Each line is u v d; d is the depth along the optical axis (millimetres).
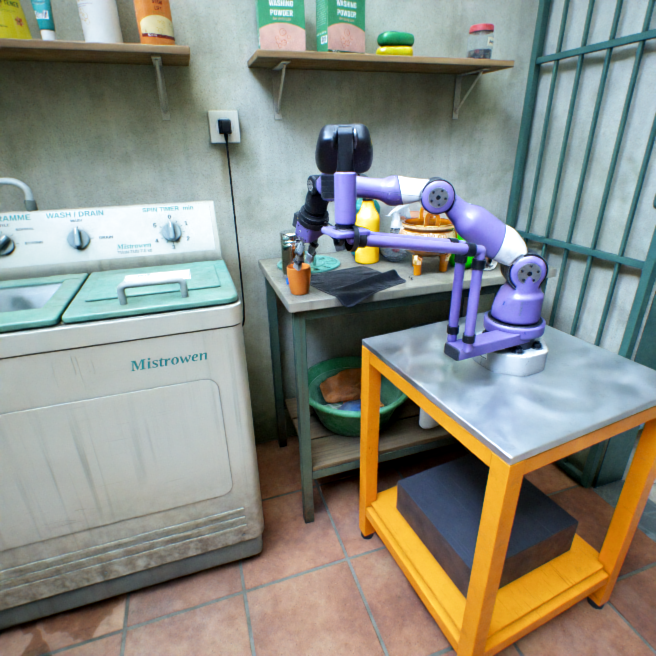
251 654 995
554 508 1061
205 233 1179
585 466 1409
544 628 1035
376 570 1184
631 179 1175
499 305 856
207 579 1168
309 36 1211
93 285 967
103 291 910
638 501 916
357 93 1311
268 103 1244
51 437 860
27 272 1058
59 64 1061
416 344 999
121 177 1197
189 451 976
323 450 1322
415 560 1046
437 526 1018
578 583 997
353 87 1301
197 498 1034
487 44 1244
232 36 1153
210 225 1184
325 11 1088
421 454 1617
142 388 884
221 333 893
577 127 1311
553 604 953
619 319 1269
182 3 1092
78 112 1110
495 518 696
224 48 1158
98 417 876
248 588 1143
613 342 1298
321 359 1641
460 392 805
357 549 1245
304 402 1151
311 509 1314
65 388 834
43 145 1113
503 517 692
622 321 1260
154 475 971
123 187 1208
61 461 887
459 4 1306
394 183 779
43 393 824
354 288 1090
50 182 1149
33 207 1066
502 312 849
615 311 1277
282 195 1357
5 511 890
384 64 1177
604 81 1175
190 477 1004
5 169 1107
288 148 1309
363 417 1109
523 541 975
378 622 1055
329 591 1131
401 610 1081
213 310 866
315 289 1098
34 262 1059
